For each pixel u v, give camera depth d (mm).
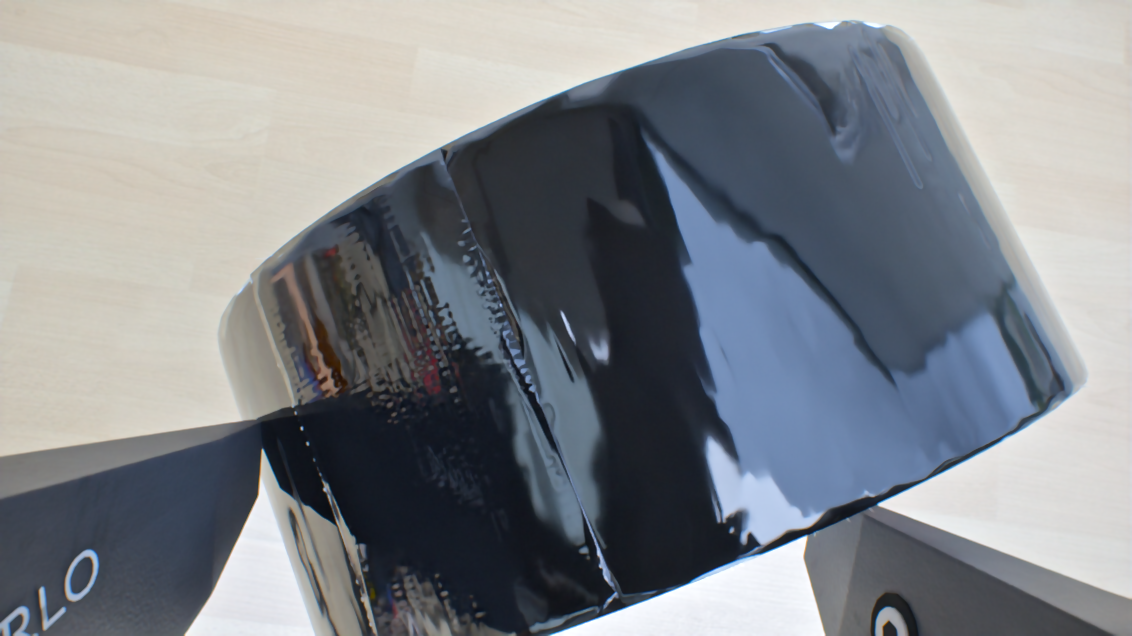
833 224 85
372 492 90
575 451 81
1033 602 70
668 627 316
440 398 85
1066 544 341
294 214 327
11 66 324
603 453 80
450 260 85
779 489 78
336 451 93
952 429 83
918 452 81
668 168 84
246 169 328
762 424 79
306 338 94
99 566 74
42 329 308
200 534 91
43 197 316
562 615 80
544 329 82
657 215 83
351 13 344
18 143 319
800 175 86
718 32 363
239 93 333
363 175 333
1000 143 370
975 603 76
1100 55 384
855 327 83
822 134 88
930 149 97
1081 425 351
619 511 79
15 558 64
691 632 317
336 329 91
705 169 84
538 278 83
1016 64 378
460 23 349
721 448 79
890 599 88
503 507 82
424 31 347
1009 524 340
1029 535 340
